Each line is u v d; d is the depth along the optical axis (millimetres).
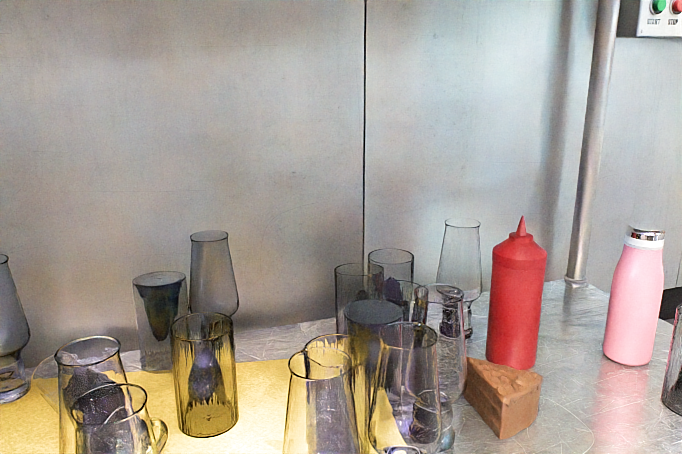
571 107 1207
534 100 1170
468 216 1191
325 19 980
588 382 873
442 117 1108
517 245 865
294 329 1041
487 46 1100
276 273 1076
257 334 1023
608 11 1083
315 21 975
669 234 1411
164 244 988
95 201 931
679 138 1337
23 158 878
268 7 943
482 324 1057
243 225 1028
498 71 1123
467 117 1127
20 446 729
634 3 1114
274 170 1021
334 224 1090
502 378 762
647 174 1332
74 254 942
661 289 882
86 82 880
